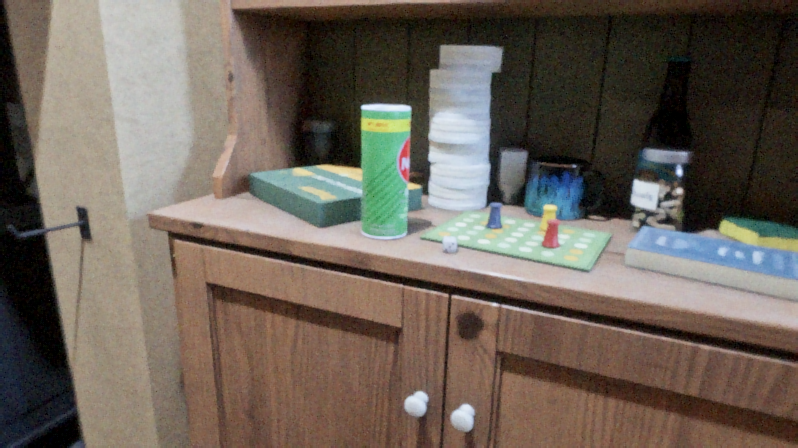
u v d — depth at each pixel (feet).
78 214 3.112
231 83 3.013
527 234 2.477
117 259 3.085
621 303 1.864
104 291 3.217
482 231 2.508
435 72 2.780
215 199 3.055
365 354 2.444
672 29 2.721
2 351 3.938
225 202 2.994
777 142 2.660
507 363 2.149
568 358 2.007
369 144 2.299
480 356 2.163
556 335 2.003
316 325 2.523
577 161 2.915
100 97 2.793
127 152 2.891
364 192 2.389
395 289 2.253
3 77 5.038
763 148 2.691
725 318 1.735
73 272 3.299
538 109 3.101
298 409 2.722
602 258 2.229
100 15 2.641
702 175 2.837
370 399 2.503
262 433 2.888
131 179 2.939
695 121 2.785
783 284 1.852
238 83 3.036
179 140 3.212
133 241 3.009
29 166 5.206
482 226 2.587
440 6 2.533
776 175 2.698
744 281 1.918
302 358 2.617
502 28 3.067
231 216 2.723
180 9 3.081
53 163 3.101
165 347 3.344
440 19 3.203
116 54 2.748
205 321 2.805
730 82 2.677
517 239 2.401
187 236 2.788
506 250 2.252
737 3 2.196
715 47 2.665
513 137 3.204
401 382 2.368
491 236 2.436
